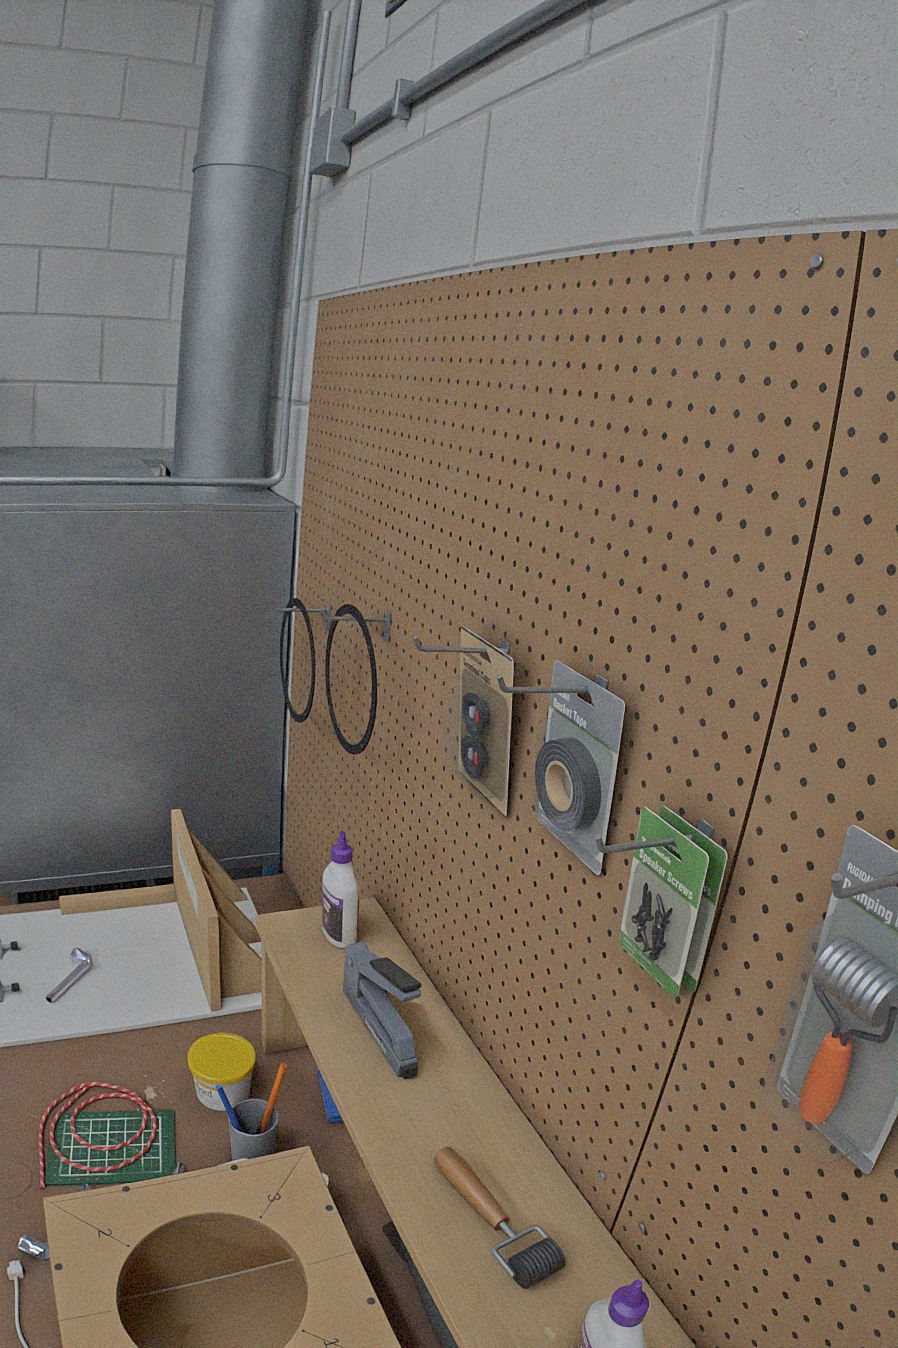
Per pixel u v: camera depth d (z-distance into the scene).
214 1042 1.194
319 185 1.463
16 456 2.078
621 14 0.661
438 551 1.025
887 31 0.430
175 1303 0.836
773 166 0.538
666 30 0.613
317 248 1.480
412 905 1.159
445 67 0.933
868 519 0.482
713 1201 0.621
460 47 0.941
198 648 1.628
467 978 1.016
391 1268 0.944
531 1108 0.888
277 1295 0.871
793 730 0.548
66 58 1.983
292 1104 1.192
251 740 1.747
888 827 0.480
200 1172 0.819
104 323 2.333
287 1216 0.783
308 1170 0.845
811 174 0.509
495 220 0.898
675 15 0.600
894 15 0.422
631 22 0.651
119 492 1.587
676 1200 0.663
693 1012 0.646
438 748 1.055
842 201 0.490
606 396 0.709
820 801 0.529
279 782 1.811
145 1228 0.739
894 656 0.472
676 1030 0.666
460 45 0.941
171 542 1.532
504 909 0.923
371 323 1.188
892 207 0.456
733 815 0.603
